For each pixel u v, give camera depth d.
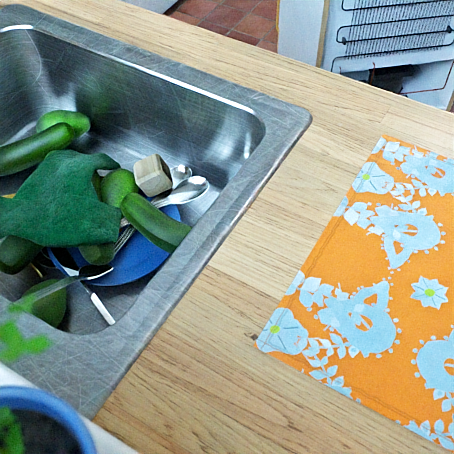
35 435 0.216
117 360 0.513
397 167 0.663
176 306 0.551
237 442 0.471
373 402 0.490
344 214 0.620
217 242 0.594
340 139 0.694
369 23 1.729
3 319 0.541
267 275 0.572
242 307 0.550
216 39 0.826
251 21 2.457
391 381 0.502
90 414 0.483
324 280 0.567
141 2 2.267
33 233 0.724
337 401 0.492
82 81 0.871
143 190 0.819
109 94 0.857
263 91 0.752
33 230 0.726
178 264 0.579
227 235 0.603
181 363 0.514
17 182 0.883
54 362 0.513
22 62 0.890
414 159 0.671
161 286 0.562
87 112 0.918
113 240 0.740
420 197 0.634
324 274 0.572
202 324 0.539
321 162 0.670
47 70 0.898
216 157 0.824
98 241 0.733
